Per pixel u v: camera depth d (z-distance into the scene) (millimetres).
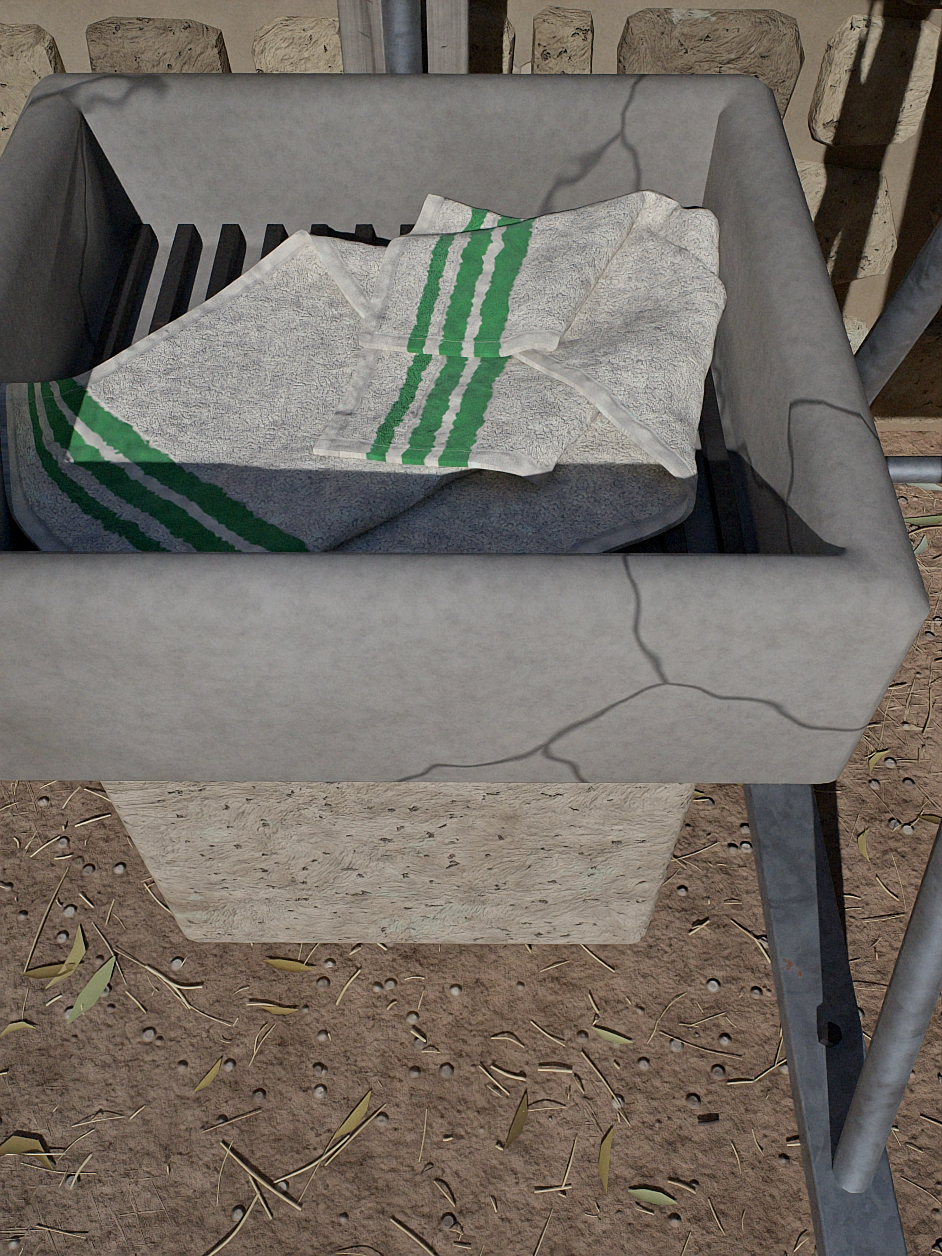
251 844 799
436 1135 875
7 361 619
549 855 811
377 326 707
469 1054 912
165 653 505
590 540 616
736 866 1010
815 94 1009
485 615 484
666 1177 856
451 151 756
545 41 960
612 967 955
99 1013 931
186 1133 876
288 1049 915
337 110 734
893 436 1339
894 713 1106
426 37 773
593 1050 913
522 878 843
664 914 983
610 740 564
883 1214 818
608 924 915
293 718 549
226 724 554
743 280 666
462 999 939
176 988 943
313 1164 861
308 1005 936
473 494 637
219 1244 830
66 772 593
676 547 618
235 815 763
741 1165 861
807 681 520
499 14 951
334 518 606
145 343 716
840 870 1007
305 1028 925
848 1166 814
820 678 518
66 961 955
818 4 952
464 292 714
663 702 535
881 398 1283
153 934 972
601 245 719
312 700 536
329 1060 909
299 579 484
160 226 803
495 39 959
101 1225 837
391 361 695
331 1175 858
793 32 951
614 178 771
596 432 667
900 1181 855
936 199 1097
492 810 755
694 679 519
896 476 960
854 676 517
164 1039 919
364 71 793
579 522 624
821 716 545
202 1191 851
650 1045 916
